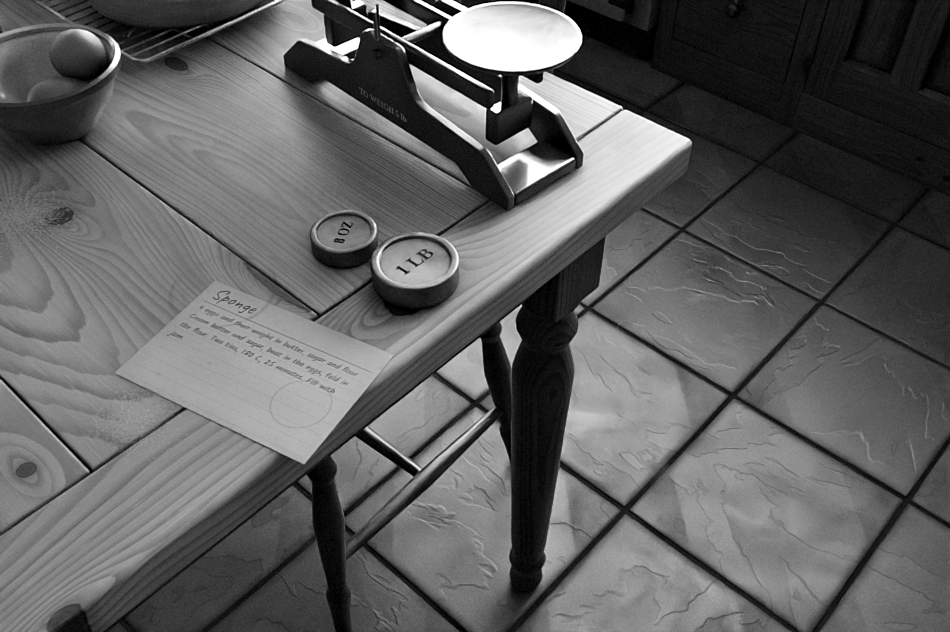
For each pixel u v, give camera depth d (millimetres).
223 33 939
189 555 555
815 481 1480
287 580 1353
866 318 1736
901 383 1625
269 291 677
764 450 1522
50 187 761
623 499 1454
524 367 1008
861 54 1962
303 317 658
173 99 854
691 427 1554
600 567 1372
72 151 796
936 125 1930
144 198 752
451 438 1536
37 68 833
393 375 629
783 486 1473
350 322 656
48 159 788
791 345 1687
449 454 1313
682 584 1353
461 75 727
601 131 822
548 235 723
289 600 1332
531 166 765
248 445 580
